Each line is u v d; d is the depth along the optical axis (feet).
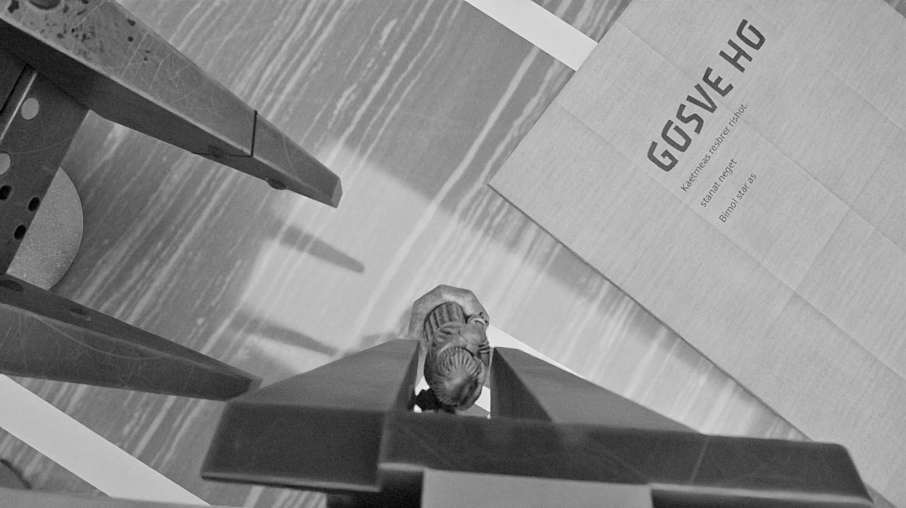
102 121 0.950
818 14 1.074
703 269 1.006
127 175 0.945
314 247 0.962
